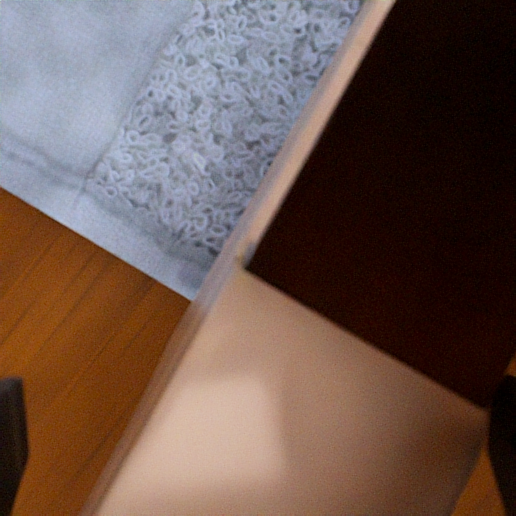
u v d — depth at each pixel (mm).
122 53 219
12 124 221
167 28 218
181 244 220
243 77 217
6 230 227
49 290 227
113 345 226
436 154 136
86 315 227
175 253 220
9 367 228
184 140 219
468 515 222
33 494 229
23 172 222
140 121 219
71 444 228
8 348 228
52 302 227
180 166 219
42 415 228
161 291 225
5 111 221
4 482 138
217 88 218
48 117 221
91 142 220
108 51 219
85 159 220
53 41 220
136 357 226
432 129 136
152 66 219
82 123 220
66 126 220
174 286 220
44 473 229
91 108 220
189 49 218
